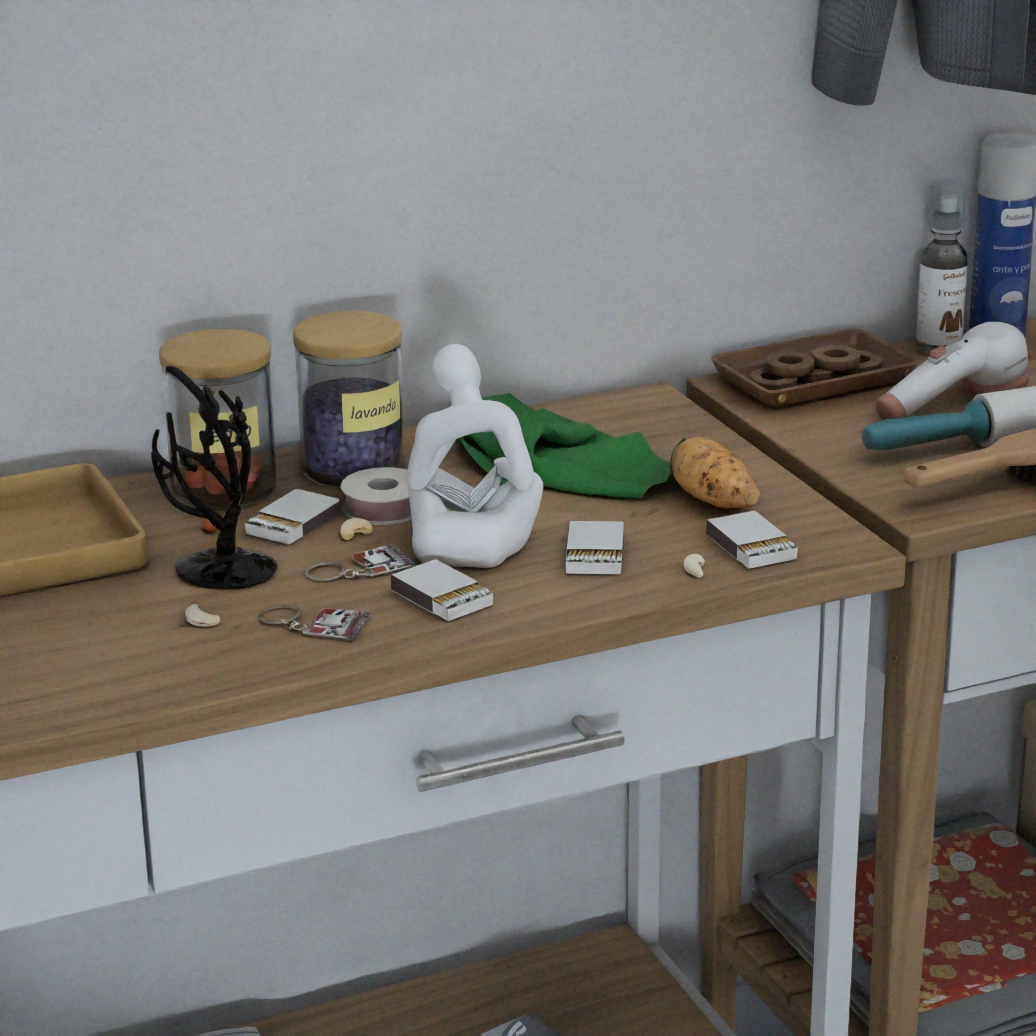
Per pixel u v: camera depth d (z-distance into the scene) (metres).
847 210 2.321
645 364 2.295
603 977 2.416
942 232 2.299
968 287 2.413
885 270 2.365
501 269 2.195
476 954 2.481
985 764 2.667
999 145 2.289
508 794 1.898
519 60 2.125
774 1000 2.428
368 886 2.394
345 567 1.932
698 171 2.239
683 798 2.513
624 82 2.174
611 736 1.865
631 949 2.459
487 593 1.866
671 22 2.171
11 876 1.747
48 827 1.744
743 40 2.207
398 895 2.413
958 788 2.664
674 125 2.211
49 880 1.761
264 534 1.978
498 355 2.228
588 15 2.135
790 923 2.469
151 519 2.021
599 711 1.904
